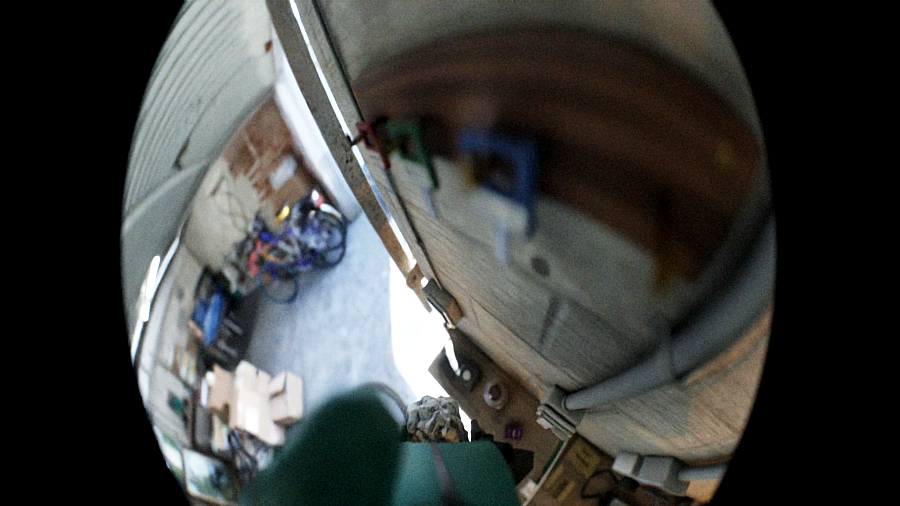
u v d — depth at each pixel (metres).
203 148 0.671
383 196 0.299
